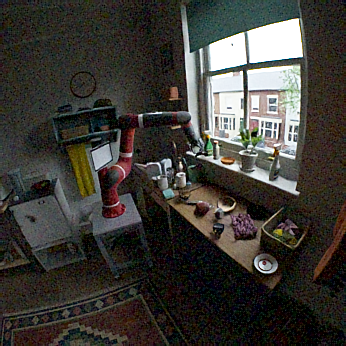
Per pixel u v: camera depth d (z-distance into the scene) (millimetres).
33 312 790
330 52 423
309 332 562
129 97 1735
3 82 965
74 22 1141
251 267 592
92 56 1380
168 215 1289
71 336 702
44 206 1142
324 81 500
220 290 839
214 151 1303
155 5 1356
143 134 1956
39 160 1392
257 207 901
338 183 553
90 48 1338
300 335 568
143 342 748
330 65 448
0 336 451
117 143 1819
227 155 1355
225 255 723
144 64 1697
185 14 1122
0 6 578
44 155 1411
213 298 949
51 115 1350
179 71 1389
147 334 808
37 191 1098
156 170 1485
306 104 702
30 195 1127
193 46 1184
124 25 1418
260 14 636
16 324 623
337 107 487
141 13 1449
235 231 799
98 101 1432
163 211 1778
